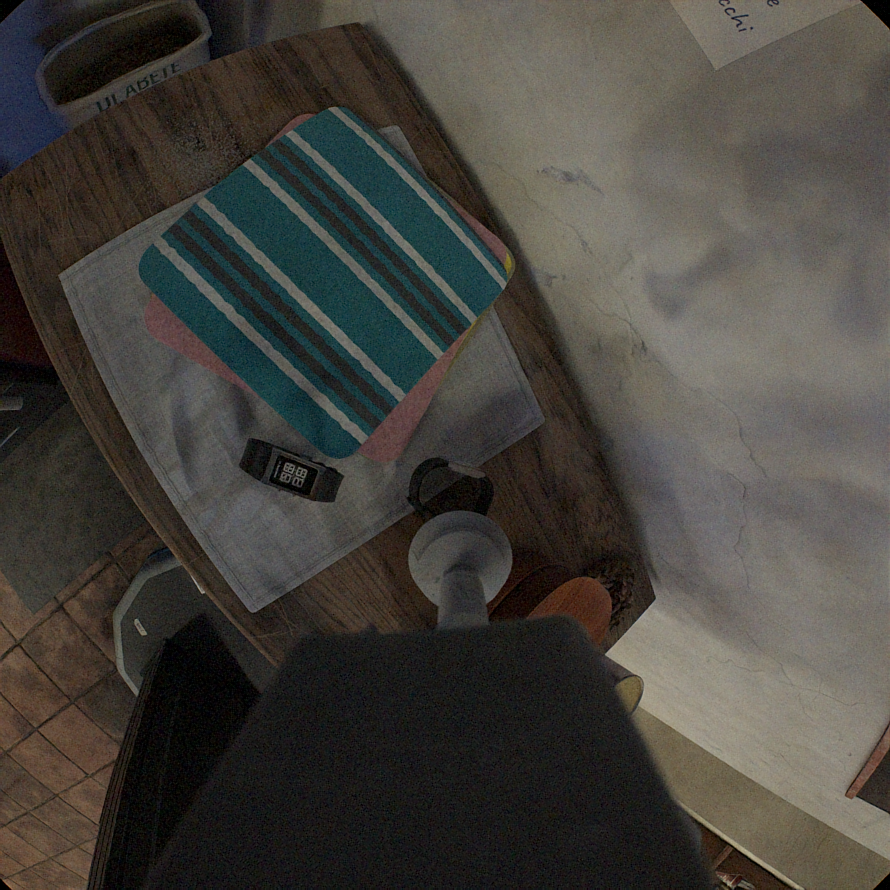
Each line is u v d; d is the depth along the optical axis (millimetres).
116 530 877
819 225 158
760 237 197
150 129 238
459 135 348
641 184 245
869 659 247
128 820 306
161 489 284
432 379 361
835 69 90
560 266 369
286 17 381
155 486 282
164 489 284
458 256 356
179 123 248
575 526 451
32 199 202
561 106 247
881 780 284
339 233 313
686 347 304
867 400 184
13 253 204
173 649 737
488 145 331
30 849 647
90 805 808
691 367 311
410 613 380
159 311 264
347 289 321
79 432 818
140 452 275
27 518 761
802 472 260
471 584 140
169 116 242
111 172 231
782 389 244
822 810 385
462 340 368
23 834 646
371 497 353
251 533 315
